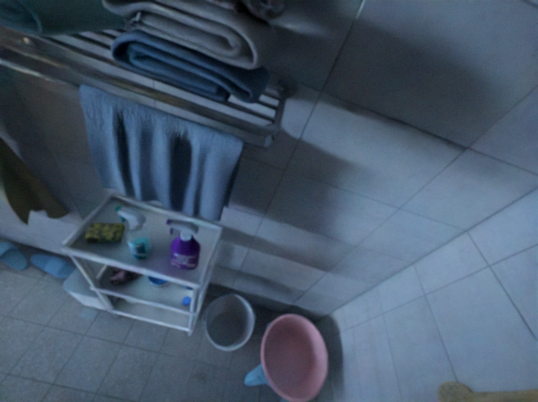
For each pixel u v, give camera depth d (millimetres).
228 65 327
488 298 623
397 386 803
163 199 674
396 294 942
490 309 610
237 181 728
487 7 374
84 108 484
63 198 935
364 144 577
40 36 319
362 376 978
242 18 284
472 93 464
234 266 1143
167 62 312
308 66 471
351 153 600
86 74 299
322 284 1146
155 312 1187
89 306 1225
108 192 864
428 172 608
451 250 771
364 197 702
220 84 327
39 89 594
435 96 478
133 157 563
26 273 1238
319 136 579
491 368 568
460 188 630
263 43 302
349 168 634
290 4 406
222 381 1179
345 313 1247
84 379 1031
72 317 1171
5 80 589
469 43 409
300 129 573
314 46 445
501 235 641
